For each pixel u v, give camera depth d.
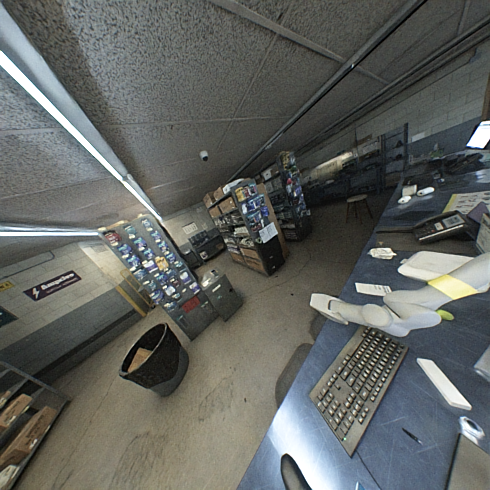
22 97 0.496
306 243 3.154
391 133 3.638
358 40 0.975
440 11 1.078
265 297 2.136
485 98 2.575
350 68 1.148
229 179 3.592
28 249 1.923
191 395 1.345
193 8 0.478
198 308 2.003
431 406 0.348
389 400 0.382
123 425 1.364
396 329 0.318
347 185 5.036
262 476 0.361
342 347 0.530
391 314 0.328
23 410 1.542
